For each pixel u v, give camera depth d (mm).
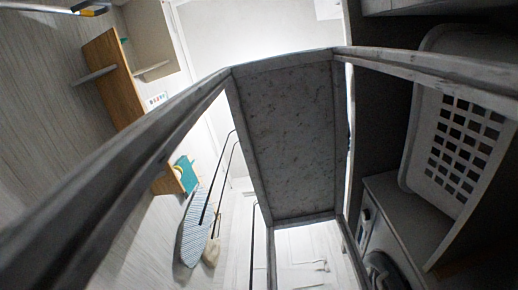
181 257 973
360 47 365
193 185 1342
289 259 1459
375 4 355
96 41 567
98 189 84
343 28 1643
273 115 648
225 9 1587
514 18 303
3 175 286
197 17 1616
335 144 700
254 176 728
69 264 57
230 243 1644
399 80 520
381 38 462
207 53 1798
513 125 142
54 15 440
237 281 1359
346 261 1249
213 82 346
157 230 908
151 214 897
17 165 326
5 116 304
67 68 514
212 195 1793
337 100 580
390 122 594
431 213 469
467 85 132
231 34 1709
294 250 1520
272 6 1574
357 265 604
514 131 142
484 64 109
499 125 202
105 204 92
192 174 1347
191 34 1697
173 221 1078
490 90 110
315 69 569
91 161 102
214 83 352
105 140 690
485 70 107
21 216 56
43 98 421
